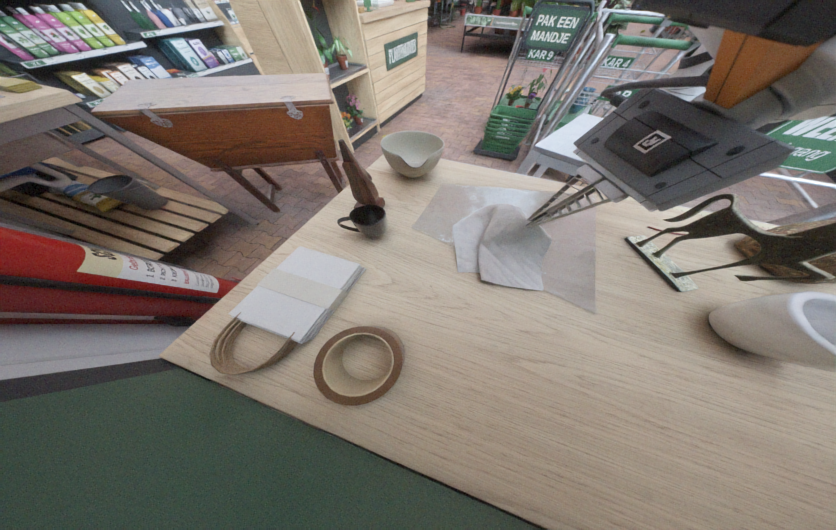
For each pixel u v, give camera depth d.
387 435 0.200
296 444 0.173
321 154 1.156
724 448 0.201
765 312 0.218
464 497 0.176
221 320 0.258
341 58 1.546
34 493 0.094
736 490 0.185
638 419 0.212
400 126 2.344
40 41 1.646
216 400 0.195
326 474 0.154
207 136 0.925
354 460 0.177
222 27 2.502
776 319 0.209
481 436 0.201
